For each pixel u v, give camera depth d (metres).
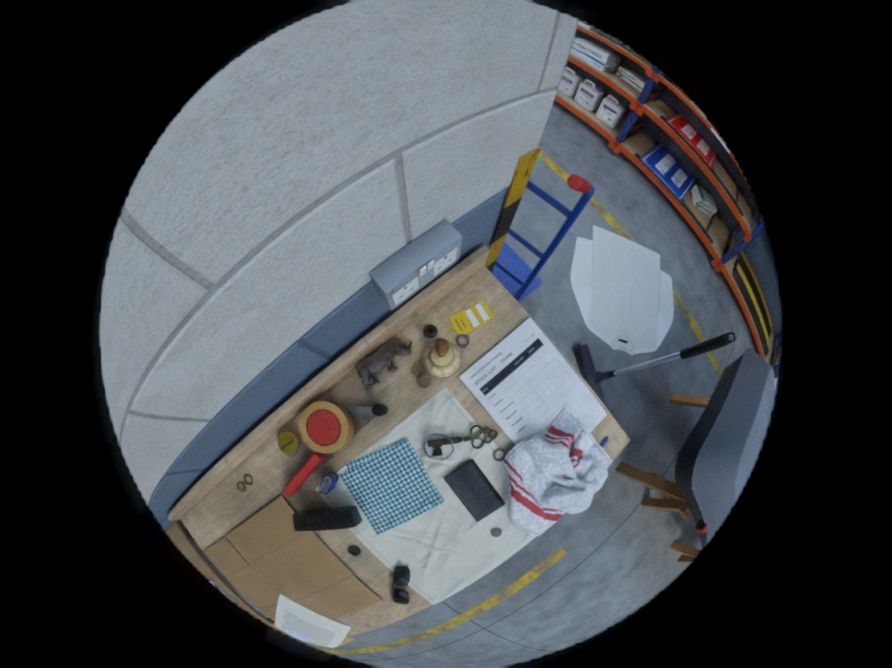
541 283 1.707
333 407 0.610
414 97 0.229
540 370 0.686
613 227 1.827
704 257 1.826
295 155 0.204
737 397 0.749
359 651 1.083
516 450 0.629
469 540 0.596
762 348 1.489
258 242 0.251
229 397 0.424
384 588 0.558
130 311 0.160
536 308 1.676
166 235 0.157
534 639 1.148
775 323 1.469
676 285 1.748
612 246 1.785
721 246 1.678
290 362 0.504
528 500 0.583
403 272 0.457
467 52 0.203
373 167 0.285
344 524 0.534
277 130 0.170
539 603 1.257
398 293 0.487
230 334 0.319
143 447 0.277
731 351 1.651
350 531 0.595
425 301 0.654
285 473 0.621
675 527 1.343
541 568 1.329
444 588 0.560
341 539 0.588
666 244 1.824
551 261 1.746
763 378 0.645
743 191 1.251
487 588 1.299
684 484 0.806
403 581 0.551
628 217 1.857
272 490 0.608
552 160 1.947
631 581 1.250
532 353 0.695
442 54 0.193
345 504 0.610
